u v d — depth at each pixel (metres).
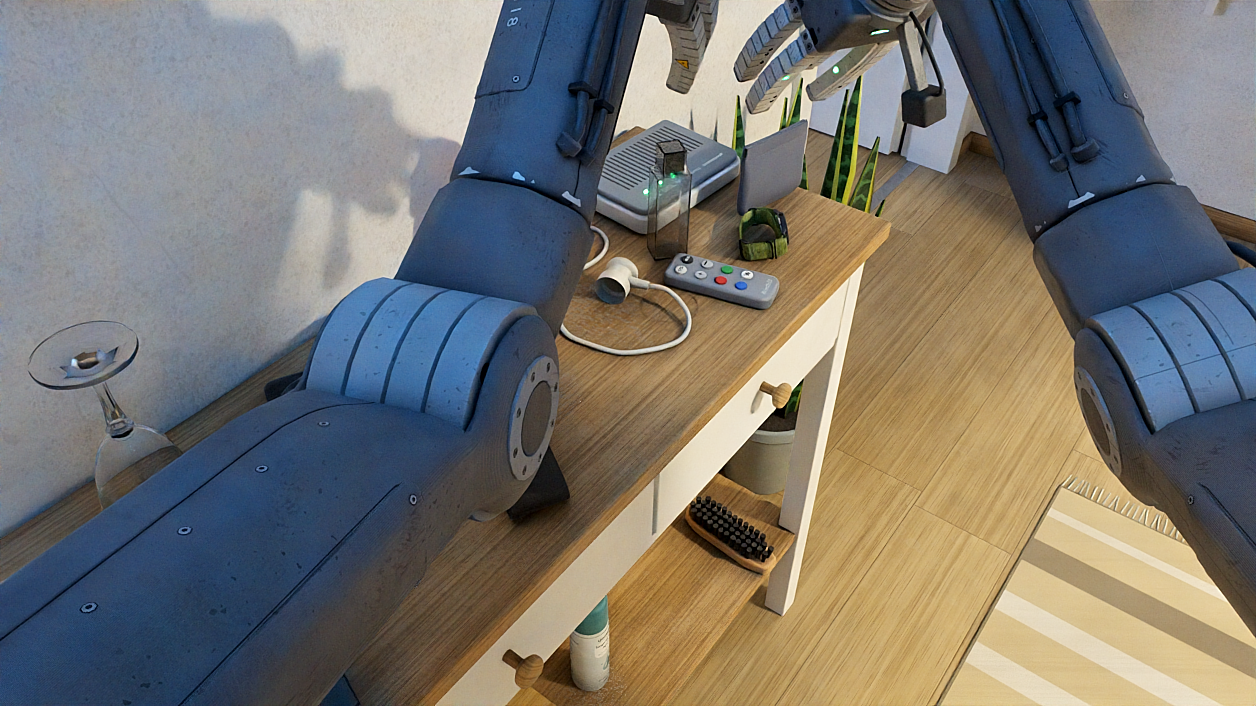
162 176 0.831
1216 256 0.498
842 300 1.229
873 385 2.144
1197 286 0.484
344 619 0.327
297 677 0.305
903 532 1.848
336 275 1.040
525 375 0.437
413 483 0.366
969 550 1.819
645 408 0.956
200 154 0.851
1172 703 1.595
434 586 0.802
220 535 0.300
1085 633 1.687
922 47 2.818
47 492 0.868
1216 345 0.452
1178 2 2.374
